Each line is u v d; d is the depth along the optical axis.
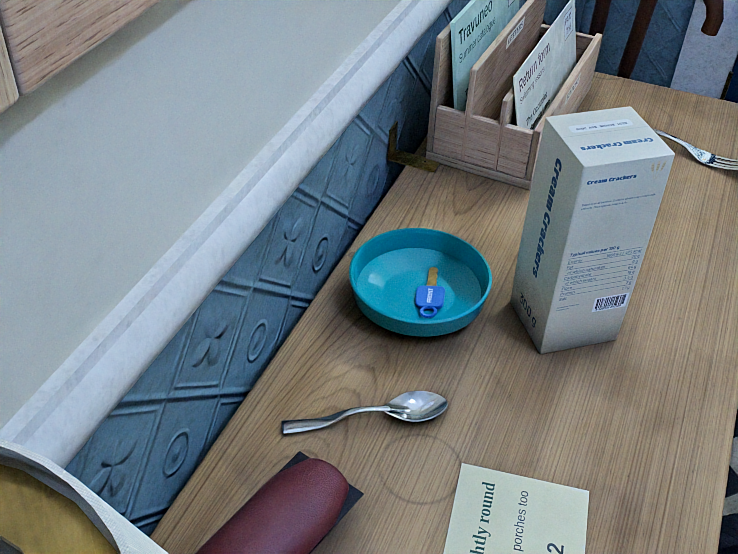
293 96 0.701
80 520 0.212
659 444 0.701
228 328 0.711
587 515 0.649
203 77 0.562
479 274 0.815
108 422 0.574
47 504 0.215
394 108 0.960
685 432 0.711
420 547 0.626
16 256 0.441
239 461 0.676
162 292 0.565
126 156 0.506
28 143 0.425
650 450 0.696
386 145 0.971
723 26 2.071
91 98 0.461
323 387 0.734
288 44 0.665
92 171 0.480
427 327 0.750
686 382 0.751
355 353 0.764
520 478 0.671
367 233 0.887
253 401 0.720
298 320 0.865
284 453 0.683
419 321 0.746
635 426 0.714
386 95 0.921
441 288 0.808
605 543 0.633
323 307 0.805
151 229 0.555
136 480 0.635
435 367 0.755
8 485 0.219
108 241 0.514
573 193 0.659
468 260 0.828
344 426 0.704
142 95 0.504
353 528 0.635
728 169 0.982
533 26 1.056
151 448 0.643
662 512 0.654
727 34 2.149
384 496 0.656
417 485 0.665
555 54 1.007
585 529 0.640
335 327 0.787
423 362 0.759
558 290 0.717
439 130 0.955
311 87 0.730
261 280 0.747
